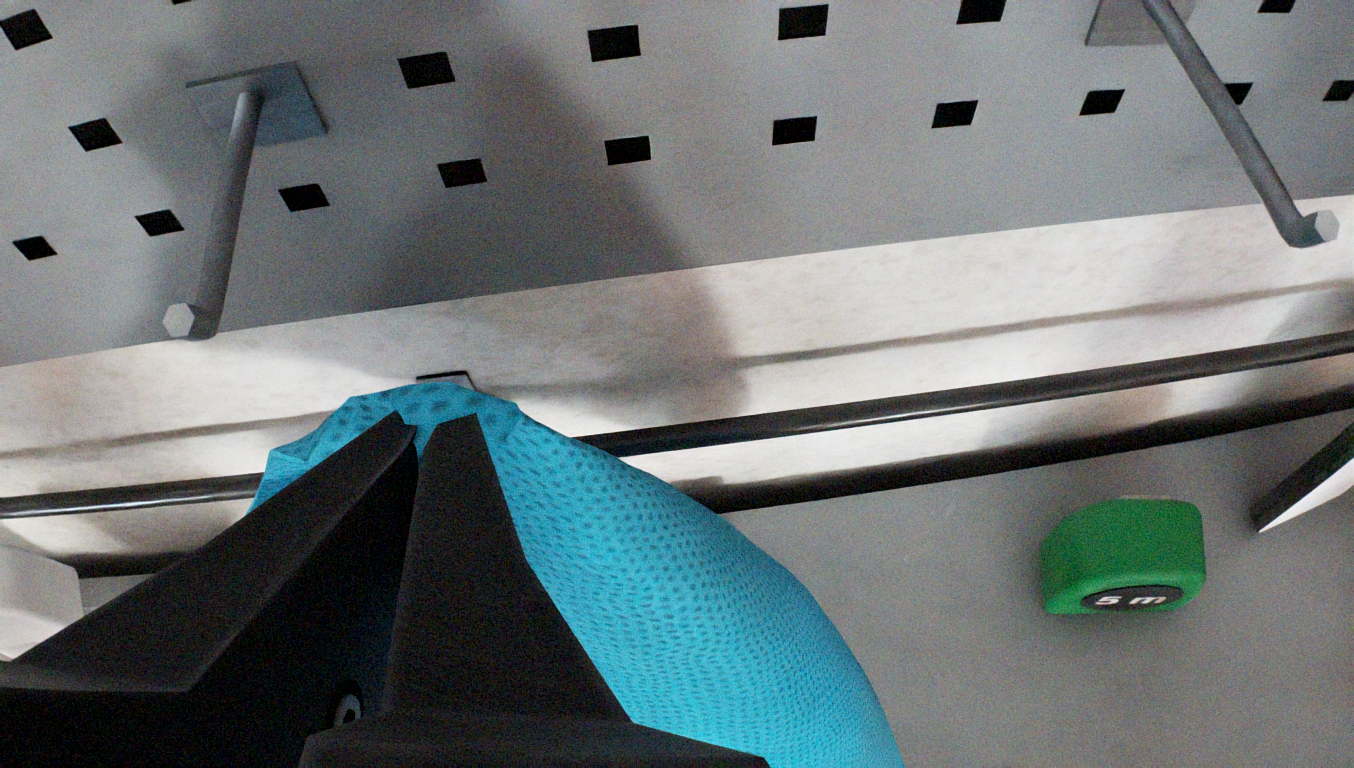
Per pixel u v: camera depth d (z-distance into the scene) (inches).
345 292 11.89
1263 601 20.16
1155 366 16.23
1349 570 20.26
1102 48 9.63
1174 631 20.05
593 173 10.55
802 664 8.45
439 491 4.00
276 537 3.66
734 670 7.49
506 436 4.66
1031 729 19.46
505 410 4.73
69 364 14.12
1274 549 20.58
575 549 5.93
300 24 8.18
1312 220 6.86
